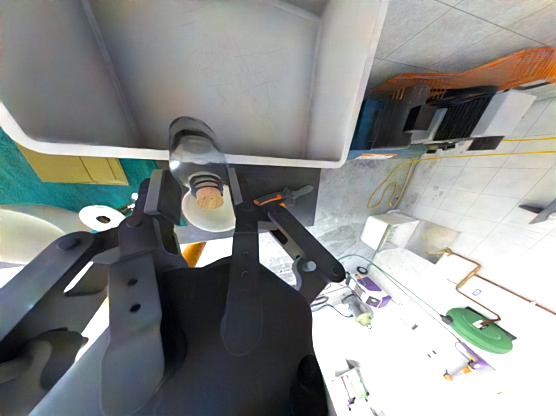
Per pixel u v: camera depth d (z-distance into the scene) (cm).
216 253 143.7
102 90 17.8
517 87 64.0
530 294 102.0
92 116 16.4
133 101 21.0
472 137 59.2
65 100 14.0
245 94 24.1
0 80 10.3
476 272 126.1
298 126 28.9
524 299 103.0
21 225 23.0
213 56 21.0
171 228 7.4
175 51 19.8
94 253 5.1
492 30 40.6
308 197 38.7
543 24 39.0
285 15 21.0
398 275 197.8
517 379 112.4
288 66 23.9
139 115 21.9
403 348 205.2
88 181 23.8
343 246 197.1
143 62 19.5
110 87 19.0
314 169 35.1
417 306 178.7
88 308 5.2
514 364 112.8
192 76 21.4
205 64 21.2
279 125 27.8
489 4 33.8
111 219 19.8
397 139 61.5
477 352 132.2
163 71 20.4
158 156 14.2
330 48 20.7
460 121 59.5
